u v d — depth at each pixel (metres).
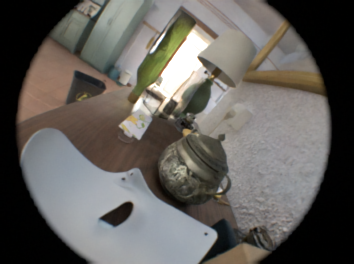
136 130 0.304
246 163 0.373
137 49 3.190
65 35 2.640
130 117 0.334
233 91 0.735
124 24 2.585
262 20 2.631
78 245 0.072
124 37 2.819
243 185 0.337
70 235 0.074
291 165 0.258
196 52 6.319
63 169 0.118
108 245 0.098
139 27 3.003
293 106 0.335
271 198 0.255
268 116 0.402
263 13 2.392
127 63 3.314
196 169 0.180
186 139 0.208
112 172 0.180
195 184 0.178
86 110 0.247
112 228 0.112
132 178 0.184
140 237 0.120
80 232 0.086
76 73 1.413
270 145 0.336
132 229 0.121
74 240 0.073
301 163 0.241
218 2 2.742
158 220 0.140
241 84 0.699
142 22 2.945
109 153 0.203
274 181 0.272
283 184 0.251
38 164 0.090
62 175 0.113
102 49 2.771
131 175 0.198
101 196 0.134
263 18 2.544
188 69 6.176
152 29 3.001
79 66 2.508
